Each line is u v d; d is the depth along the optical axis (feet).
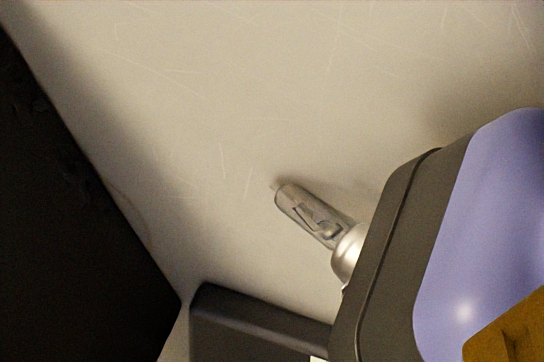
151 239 1.375
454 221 0.940
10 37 1.210
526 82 1.027
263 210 1.269
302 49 1.087
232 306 1.375
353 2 1.028
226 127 1.196
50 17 1.169
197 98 1.181
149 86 1.192
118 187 1.326
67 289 1.278
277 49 1.098
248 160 1.220
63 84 1.234
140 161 1.281
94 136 1.277
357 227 1.163
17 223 1.218
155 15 1.119
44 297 1.249
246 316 1.368
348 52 1.071
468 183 0.953
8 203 1.208
